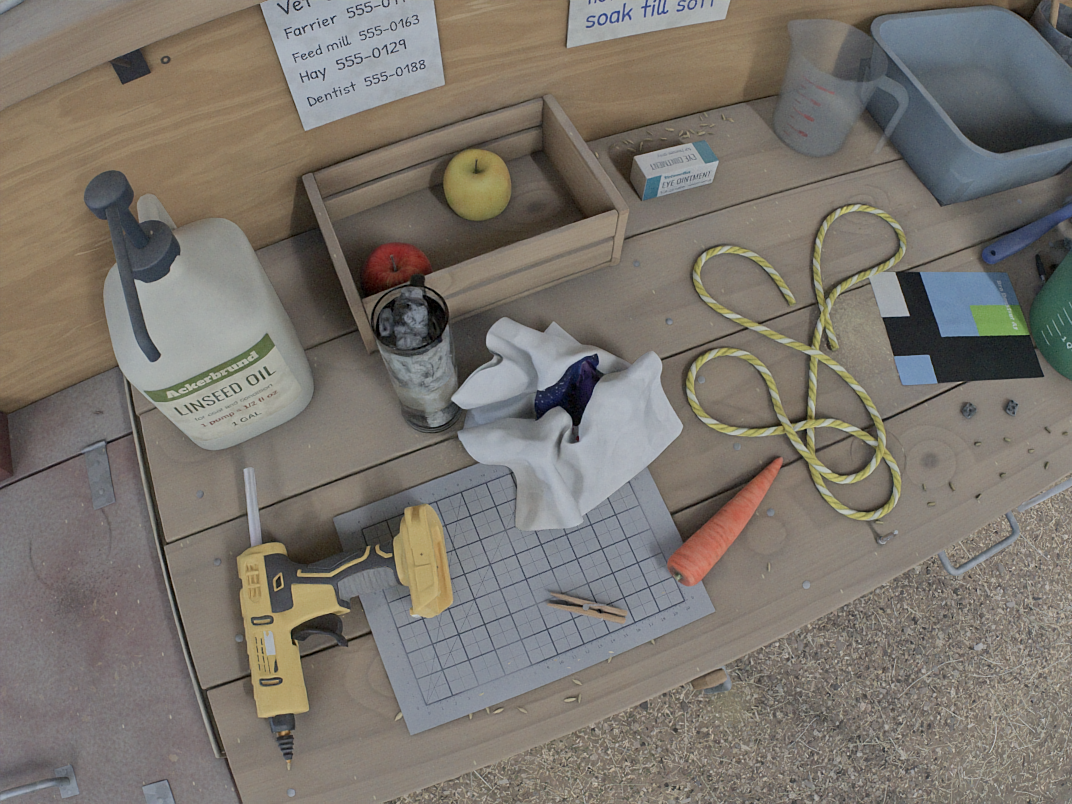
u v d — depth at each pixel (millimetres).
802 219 852
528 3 673
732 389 768
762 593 688
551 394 709
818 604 683
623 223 753
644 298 809
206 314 582
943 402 761
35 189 621
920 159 855
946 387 768
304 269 828
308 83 658
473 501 722
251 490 701
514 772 1444
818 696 1488
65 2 305
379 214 842
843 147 899
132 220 513
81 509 845
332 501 727
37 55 302
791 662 1518
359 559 653
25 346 805
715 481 731
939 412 757
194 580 696
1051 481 724
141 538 832
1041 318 765
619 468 723
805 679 1503
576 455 678
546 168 865
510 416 741
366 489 731
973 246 844
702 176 852
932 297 811
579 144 766
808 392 766
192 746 742
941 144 799
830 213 856
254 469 739
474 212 808
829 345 787
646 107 882
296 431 754
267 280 676
